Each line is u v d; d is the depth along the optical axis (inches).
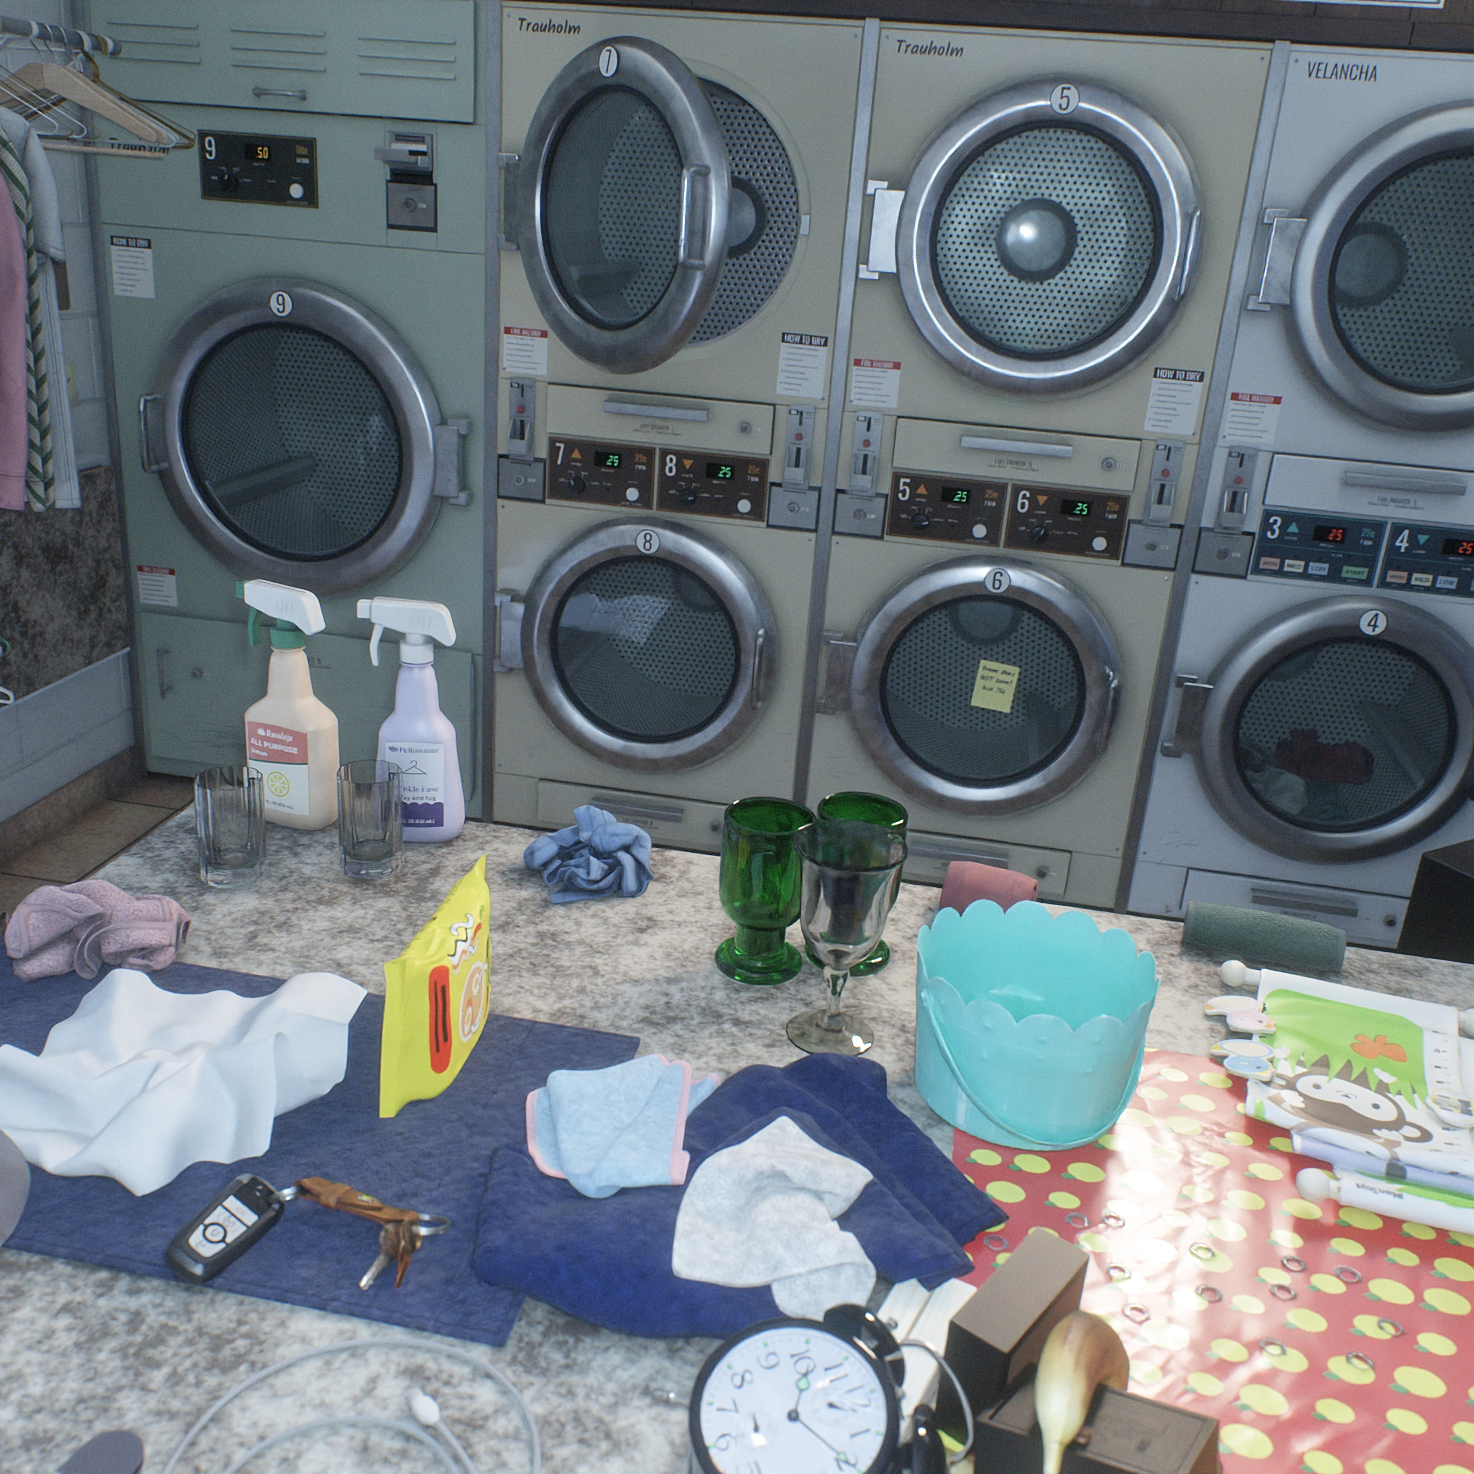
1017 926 46.97
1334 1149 41.81
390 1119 41.24
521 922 53.27
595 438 128.63
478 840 59.71
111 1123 37.43
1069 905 136.92
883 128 115.53
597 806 139.13
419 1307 34.43
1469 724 121.34
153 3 121.97
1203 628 124.60
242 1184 36.52
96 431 135.17
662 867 58.54
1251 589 122.73
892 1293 34.97
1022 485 123.11
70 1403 31.23
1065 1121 41.75
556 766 140.65
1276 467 118.37
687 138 104.10
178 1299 34.32
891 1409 28.99
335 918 52.54
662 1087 42.56
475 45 119.01
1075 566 124.77
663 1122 40.53
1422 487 115.60
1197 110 111.03
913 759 132.09
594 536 129.88
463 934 42.49
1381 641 120.84
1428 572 119.53
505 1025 46.35
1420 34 106.28
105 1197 37.27
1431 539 118.59
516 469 130.80
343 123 123.14
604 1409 32.11
